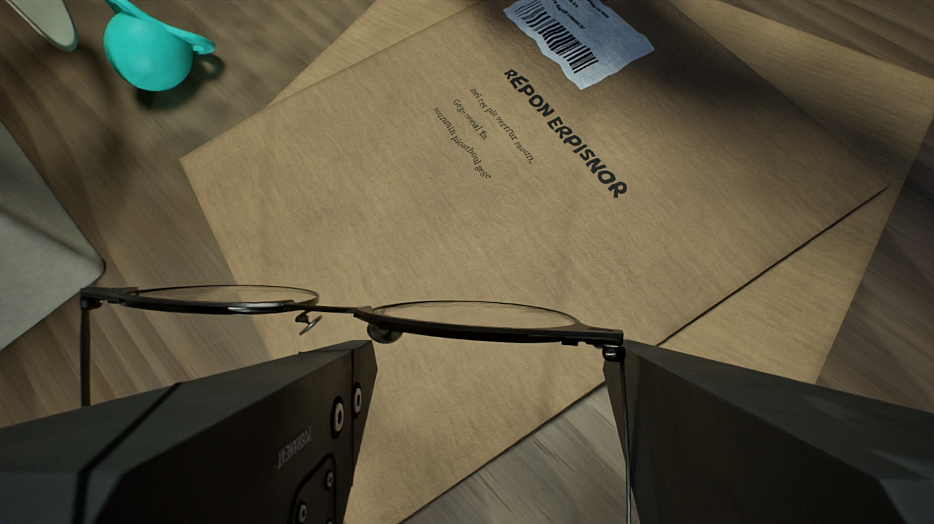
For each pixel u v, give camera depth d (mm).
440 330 107
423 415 211
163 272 254
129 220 268
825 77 269
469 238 240
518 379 213
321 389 91
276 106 282
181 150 286
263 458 67
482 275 232
